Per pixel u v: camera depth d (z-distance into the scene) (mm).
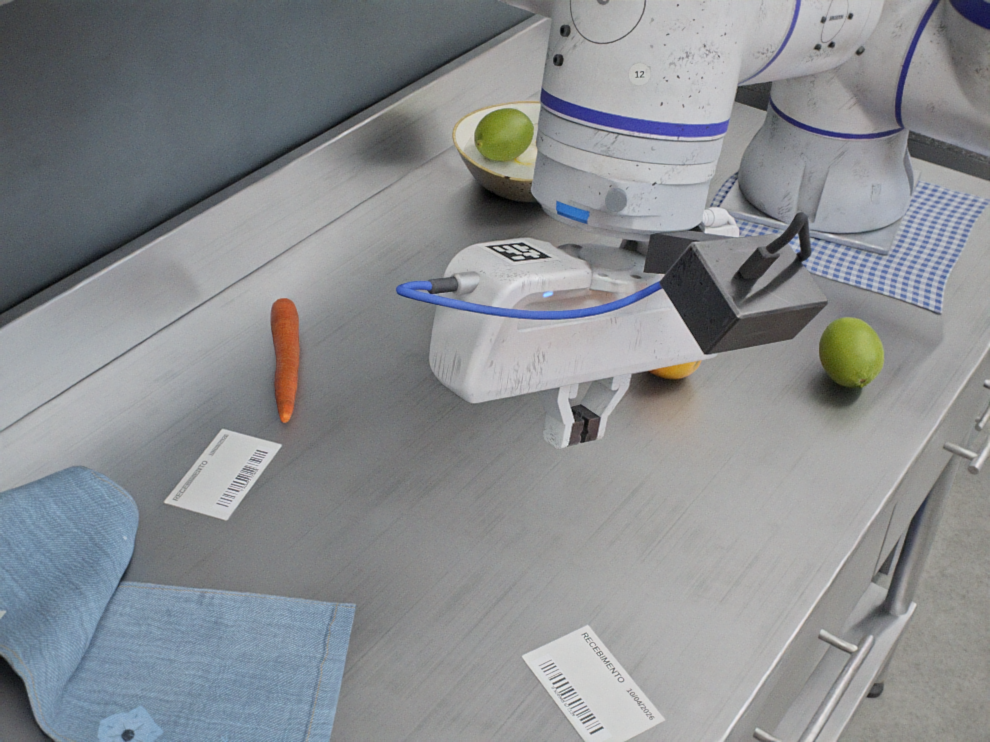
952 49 1198
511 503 1058
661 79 596
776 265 606
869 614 1871
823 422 1147
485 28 1575
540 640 944
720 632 953
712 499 1066
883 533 1183
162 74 1164
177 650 927
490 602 972
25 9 1016
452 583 987
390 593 978
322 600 971
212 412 1143
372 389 1173
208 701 892
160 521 1034
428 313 1269
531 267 631
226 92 1242
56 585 937
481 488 1071
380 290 1300
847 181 1355
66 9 1048
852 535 1035
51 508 989
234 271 1296
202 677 908
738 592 984
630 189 615
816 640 1098
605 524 1040
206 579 986
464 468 1091
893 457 1111
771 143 1393
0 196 1066
